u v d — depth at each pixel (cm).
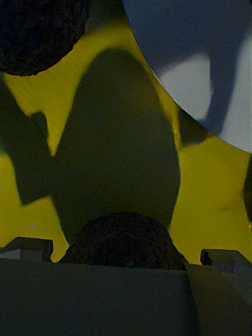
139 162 15.4
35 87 13.7
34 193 14.4
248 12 13.8
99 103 14.5
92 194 15.1
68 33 9.9
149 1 12.6
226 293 5.1
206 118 14.0
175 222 16.4
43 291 6.3
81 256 11.2
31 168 14.2
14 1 8.2
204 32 13.4
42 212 14.6
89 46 14.0
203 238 16.9
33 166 14.2
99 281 6.9
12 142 13.8
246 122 14.5
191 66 13.5
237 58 13.9
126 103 14.8
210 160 16.3
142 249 10.6
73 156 14.6
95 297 6.2
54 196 14.6
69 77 14.0
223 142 16.3
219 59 13.7
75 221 15.1
